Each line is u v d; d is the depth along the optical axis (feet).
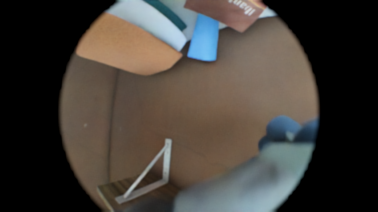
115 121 2.106
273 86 0.729
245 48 0.861
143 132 1.522
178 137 1.162
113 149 2.062
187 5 0.552
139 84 1.714
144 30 0.670
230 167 0.839
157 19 0.693
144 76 1.657
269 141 0.210
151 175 1.284
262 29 0.789
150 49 0.751
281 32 0.704
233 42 0.923
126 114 1.860
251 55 0.830
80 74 1.734
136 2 0.557
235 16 0.608
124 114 1.904
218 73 0.979
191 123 1.087
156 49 0.768
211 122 0.970
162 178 1.235
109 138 2.193
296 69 0.647
